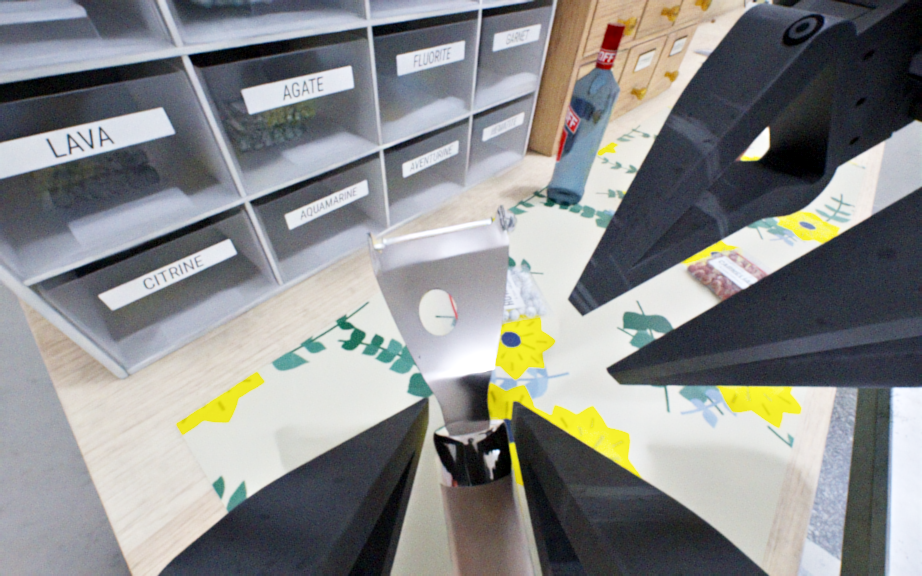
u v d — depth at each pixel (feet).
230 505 0.606
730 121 0.257
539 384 0.792
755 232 1.230
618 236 0.313
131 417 0.699
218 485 0.625
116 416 0.699
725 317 0.230
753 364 0.251
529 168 1.454
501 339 0.869
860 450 1.127
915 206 0.174
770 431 0.748
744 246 1.173
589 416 0.748
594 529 0.185
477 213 1.223
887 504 0.928
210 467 0.644
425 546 0.583
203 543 0.165
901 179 6.349
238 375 0.772
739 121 0.254
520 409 0.353
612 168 1.484
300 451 0.670
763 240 1.202
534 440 0.296
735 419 0.762
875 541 0.895
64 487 1.386
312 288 0.952
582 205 1.284
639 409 0.765
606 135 1.711
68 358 0.777
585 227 1.196
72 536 1.529
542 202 1.283
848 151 0.305
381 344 0.840
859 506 1.005
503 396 0.768
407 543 0.584
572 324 0.912
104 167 0.664
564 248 1.116
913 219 0.174
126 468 0.639
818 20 0.227
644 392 0.793
